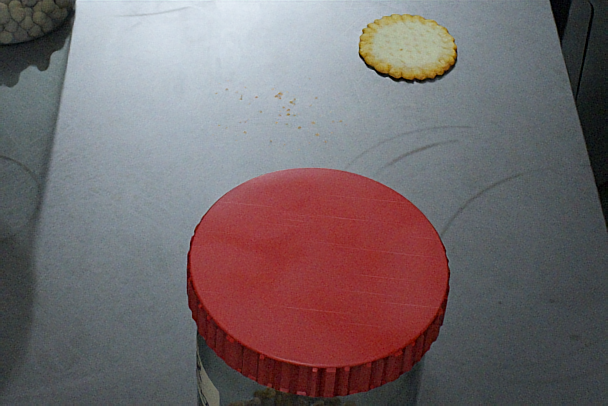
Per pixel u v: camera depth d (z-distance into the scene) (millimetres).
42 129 850
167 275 765
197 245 565
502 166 836
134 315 744
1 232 786
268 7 946
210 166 830
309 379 527
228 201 584
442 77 896
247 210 580
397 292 549
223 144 844
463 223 800
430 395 709
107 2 946
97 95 875
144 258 774
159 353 725
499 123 864
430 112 870
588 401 709
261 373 531
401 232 573
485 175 830
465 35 928
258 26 930
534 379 718
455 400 707
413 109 872
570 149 848
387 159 838
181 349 727
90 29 924
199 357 582
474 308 753
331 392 530
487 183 825
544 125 864
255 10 943
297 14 941
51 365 718
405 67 897
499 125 863
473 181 826
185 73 892
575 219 804
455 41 923
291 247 565
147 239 785
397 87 887
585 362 727
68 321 740
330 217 578
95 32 921
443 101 878
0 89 877
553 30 935
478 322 746
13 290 755
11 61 897
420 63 900
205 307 541
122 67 895
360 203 585
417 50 910
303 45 916
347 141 849
